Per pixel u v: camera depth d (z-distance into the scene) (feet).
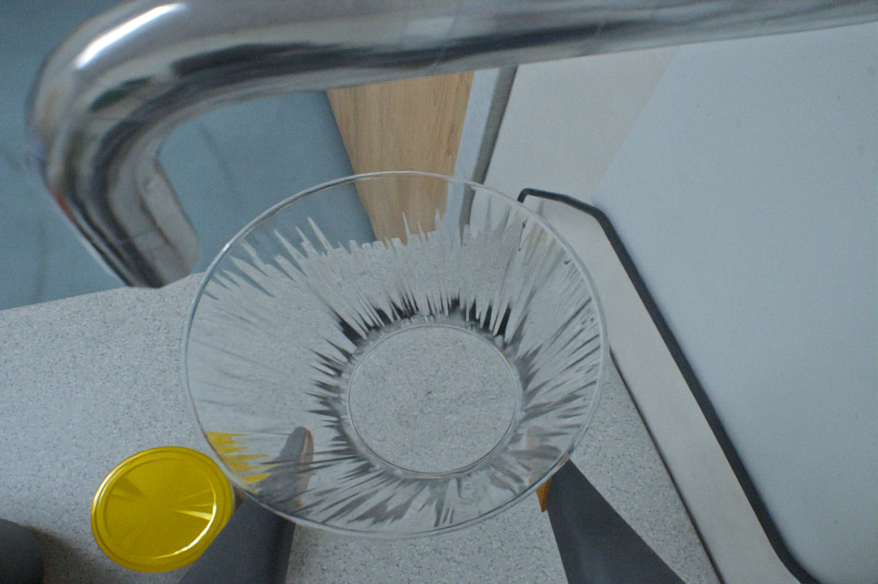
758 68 0.783
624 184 1.159
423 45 0.175
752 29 0.208
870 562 0.813
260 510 0.452
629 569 0.410
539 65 1.467
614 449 1.348
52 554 1.149
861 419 0.767
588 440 1.353
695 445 1.242
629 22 0.189
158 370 1.341
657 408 1.350
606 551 0.425
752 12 0.198
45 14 5.769
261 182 5.054
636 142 1.088
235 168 5.098
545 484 0.505
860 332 0.737
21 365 1.317
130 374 1.331
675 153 0.992
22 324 1.361
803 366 0.842
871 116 0.652
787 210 0.801
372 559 1.199
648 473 1.329
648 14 0.188
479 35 0.178
